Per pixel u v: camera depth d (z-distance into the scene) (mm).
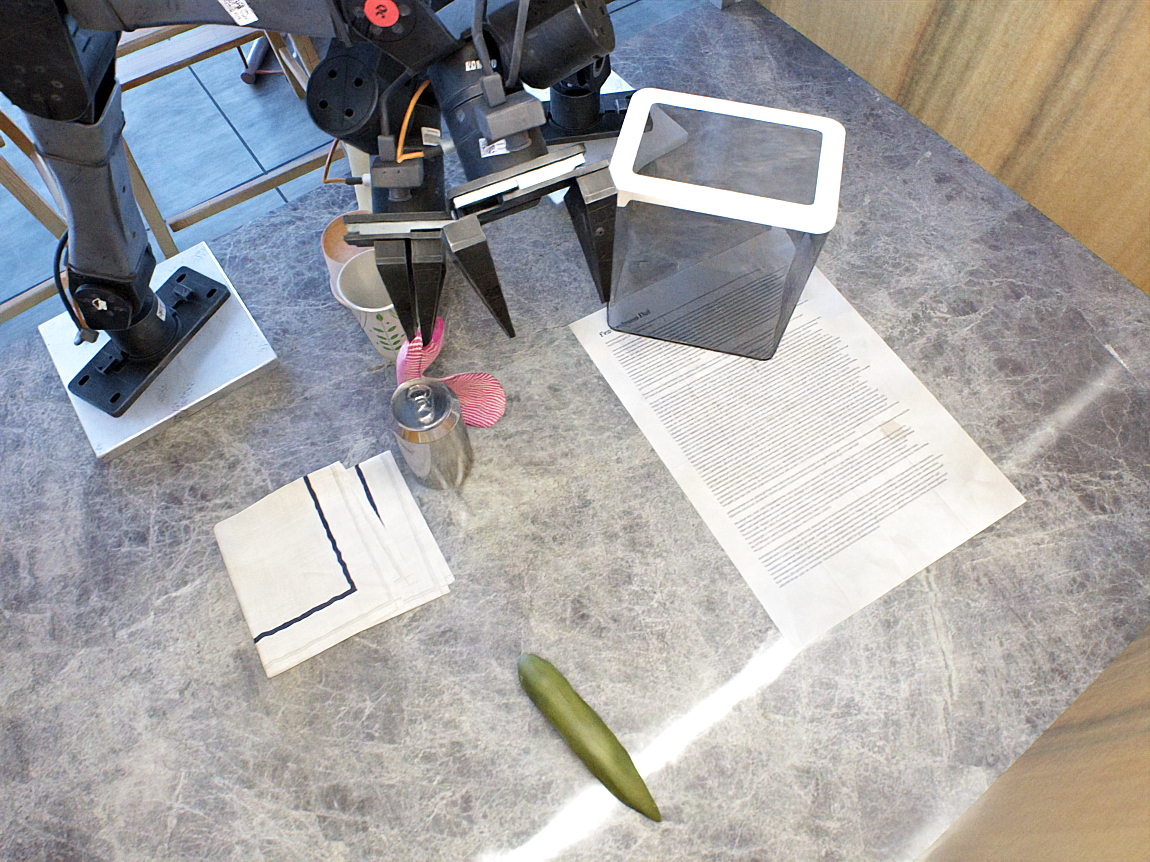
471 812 641
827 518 763
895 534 755
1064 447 798
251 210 1922
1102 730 566
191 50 1807
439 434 681
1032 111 892
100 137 563
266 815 640
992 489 776
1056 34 820
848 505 769
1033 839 489
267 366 839
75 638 710
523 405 826
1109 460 791
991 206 958
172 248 1668
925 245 928
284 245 933
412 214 620
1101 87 811
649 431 810
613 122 992
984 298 890
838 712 677
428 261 625
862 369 844
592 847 629
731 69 1081
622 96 1015
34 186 1974
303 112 2091
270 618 714
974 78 931
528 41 496
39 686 689
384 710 680
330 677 694
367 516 764
